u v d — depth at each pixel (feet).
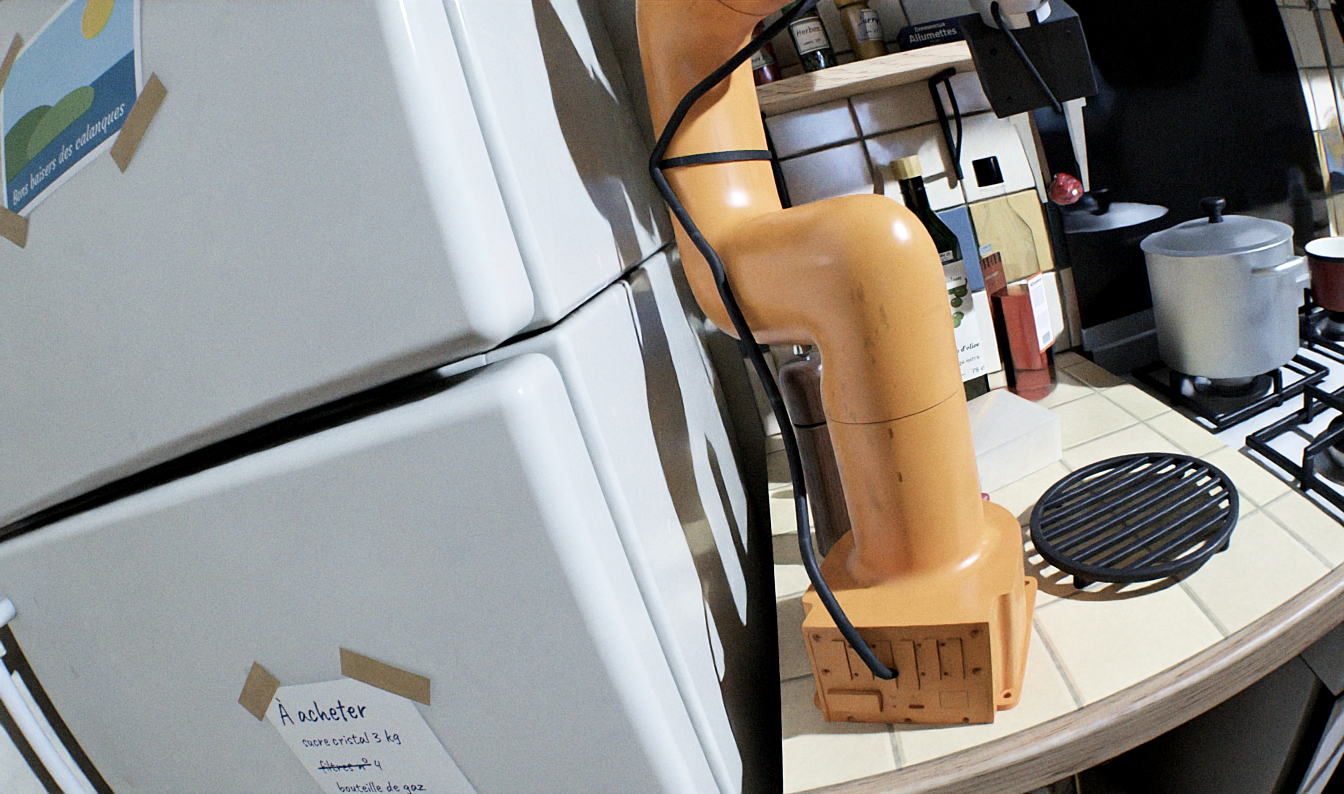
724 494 2.085
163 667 1.023
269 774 1.056
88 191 0.788
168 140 0.753
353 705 0.949
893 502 1.176
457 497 0.828
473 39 0.899
